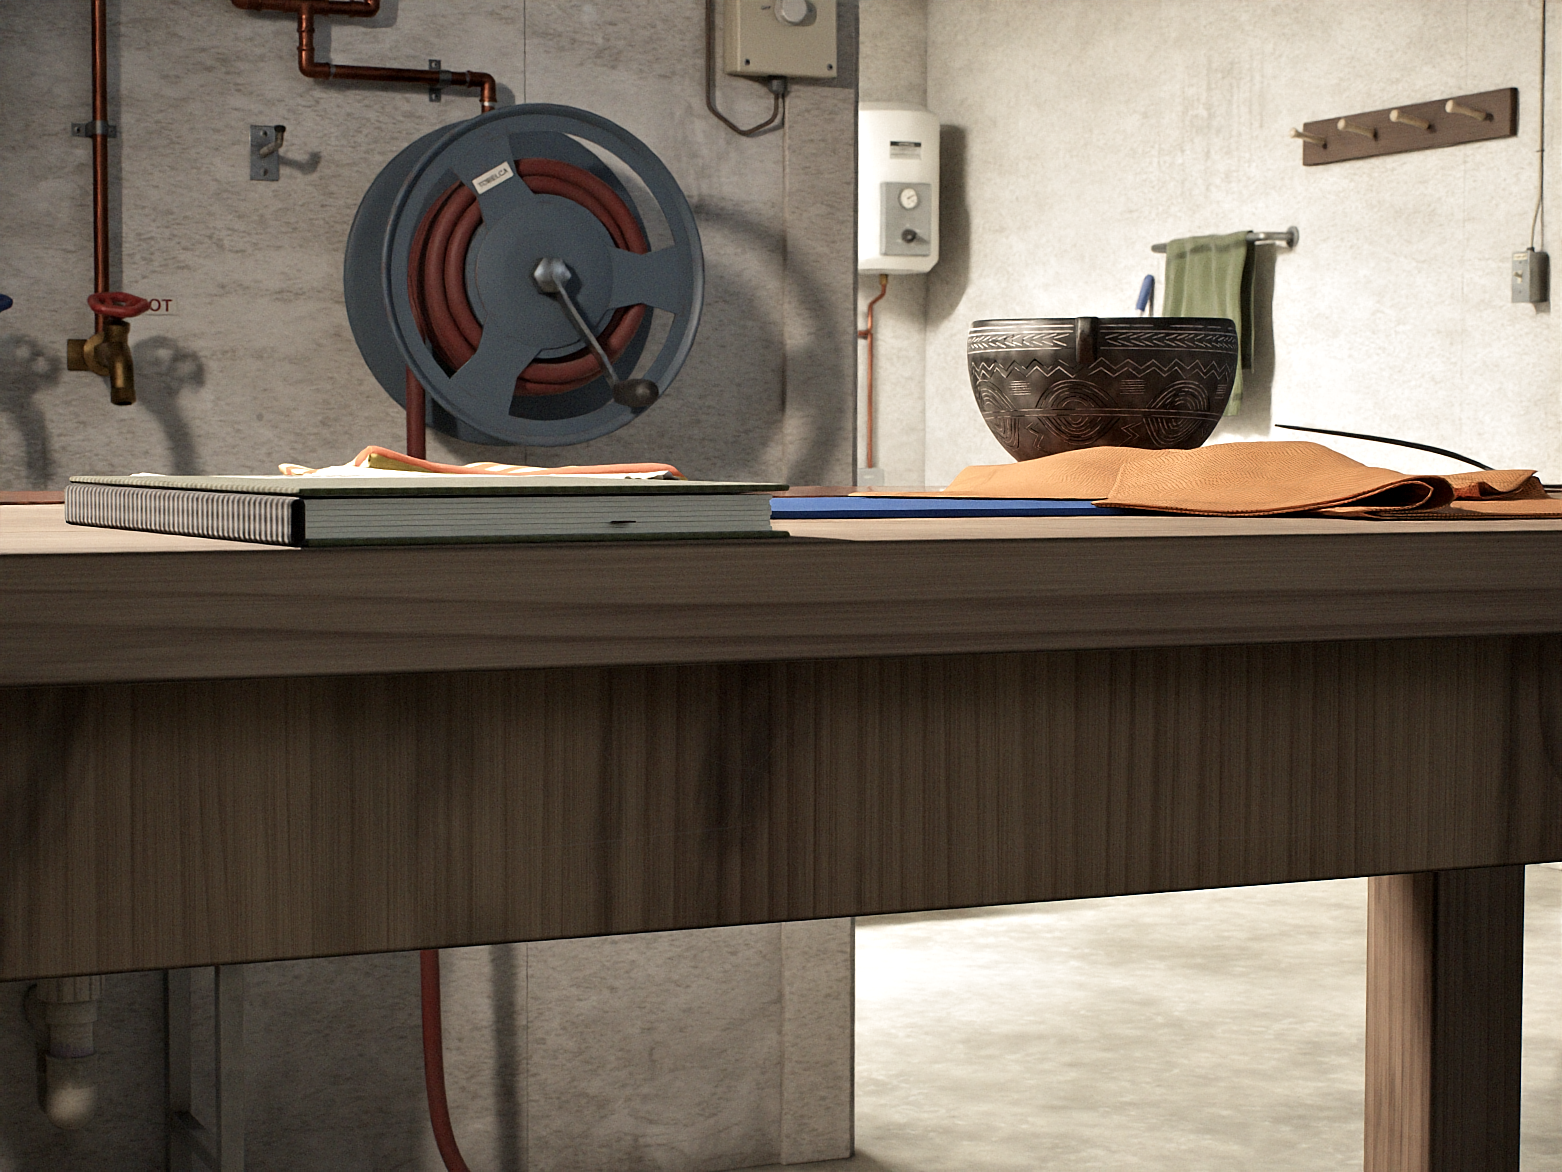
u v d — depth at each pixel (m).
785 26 3.258
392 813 0.827
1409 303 6.131
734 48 3.243
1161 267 7.050
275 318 3.076
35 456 2.976
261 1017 3.110
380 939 0.827
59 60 2.965
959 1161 3.400
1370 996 1.740
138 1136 3.059
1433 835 0.986
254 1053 3.109
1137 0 7.128
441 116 3.143
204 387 3.047
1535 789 1.004
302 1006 3.129
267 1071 3.116
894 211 7.761
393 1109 3.180
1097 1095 3.742
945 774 0.903
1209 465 1.154
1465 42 5.937
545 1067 3.254
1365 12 6.255
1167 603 0.849
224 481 0.833
